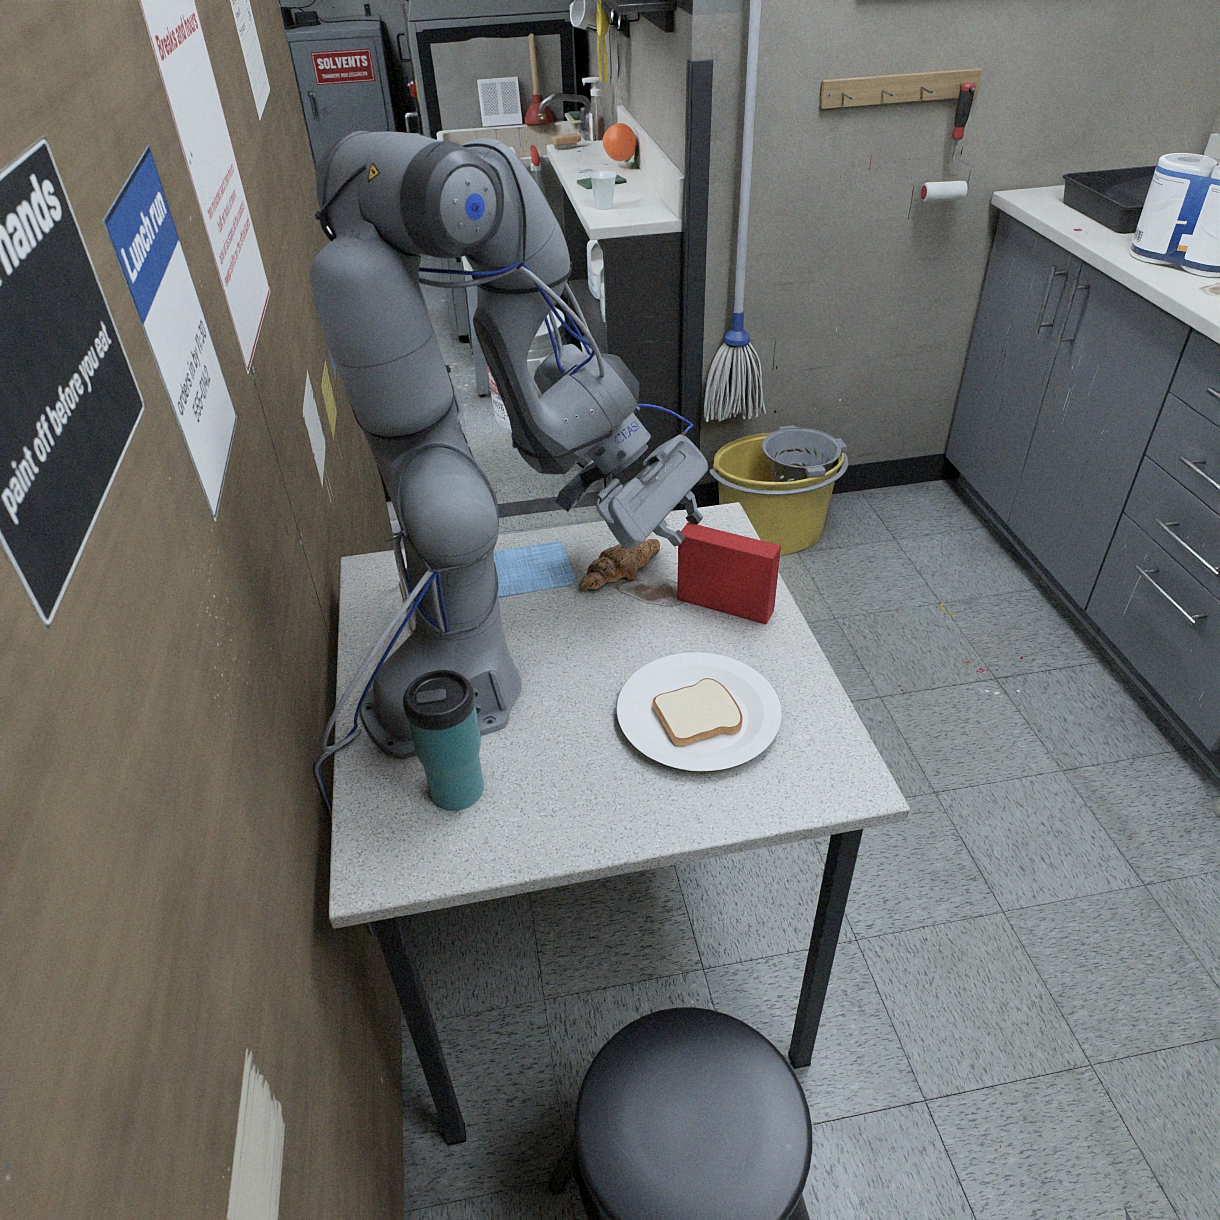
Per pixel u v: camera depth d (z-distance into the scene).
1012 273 2.506
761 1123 1.162
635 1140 1.152
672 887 1.938
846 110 2.311
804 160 2.367
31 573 0.558
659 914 1.891
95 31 0.809
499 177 0.947
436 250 0.910
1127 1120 1.570
